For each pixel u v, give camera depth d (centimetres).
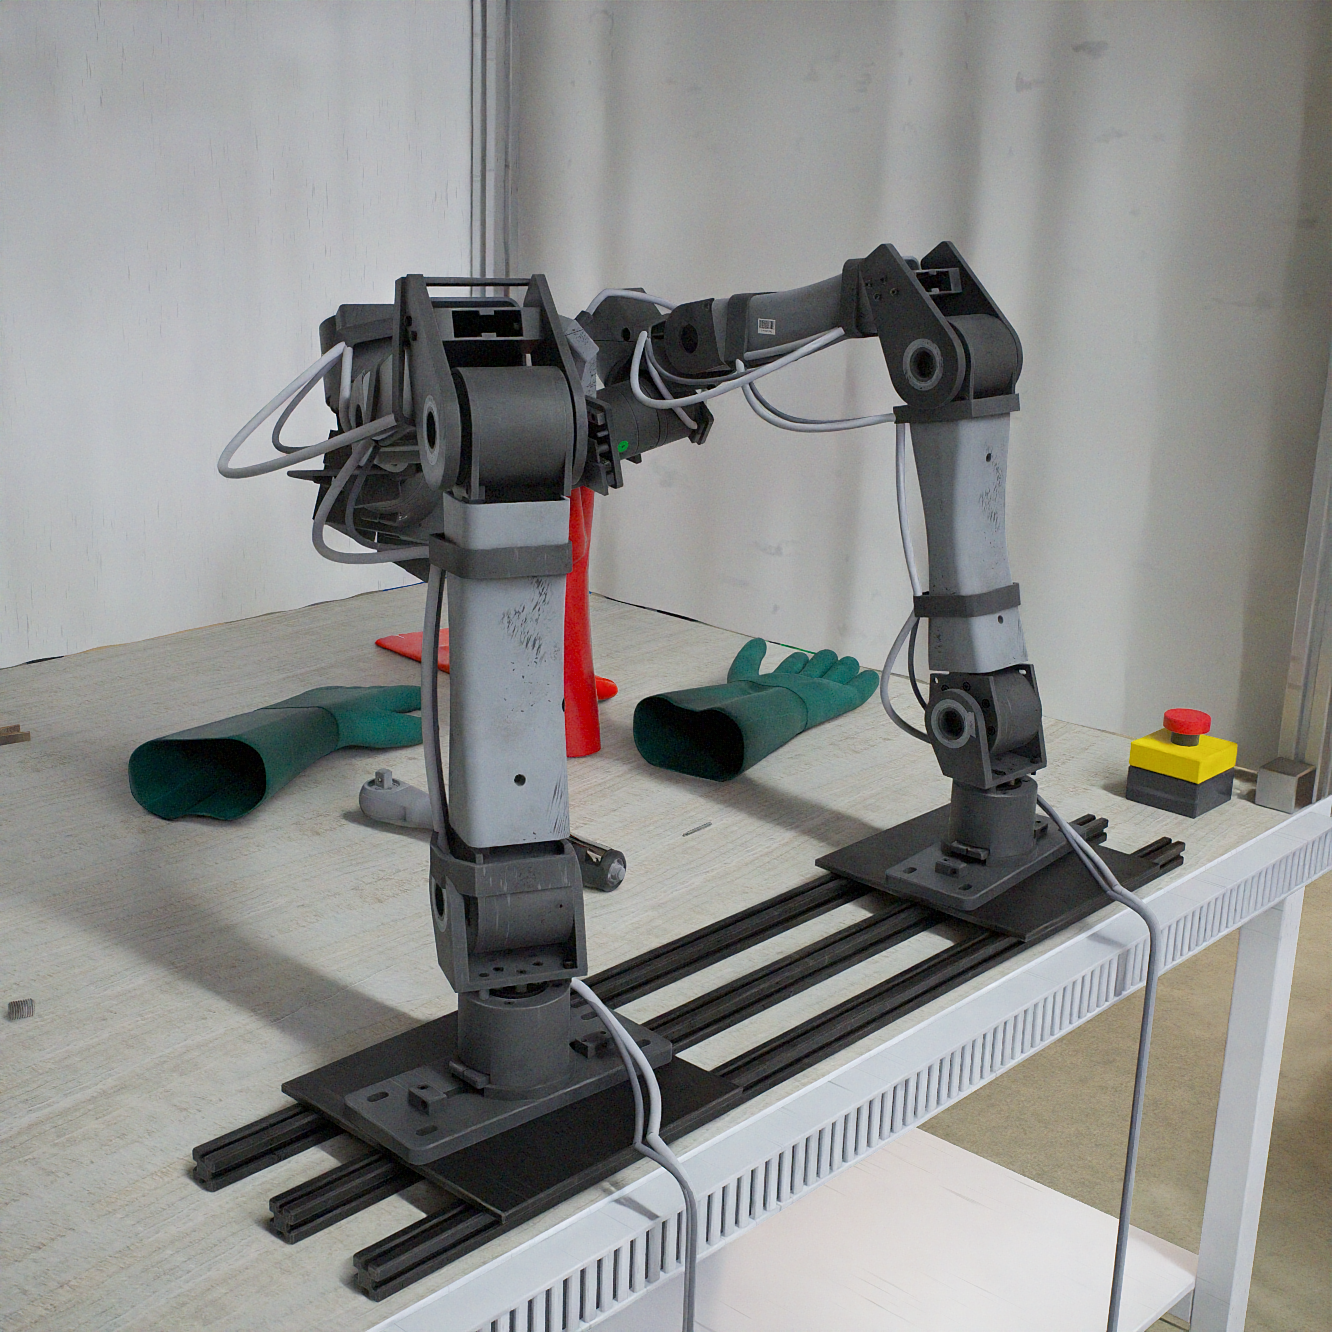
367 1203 102.0
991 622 140.0
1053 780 171.5
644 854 151.5
